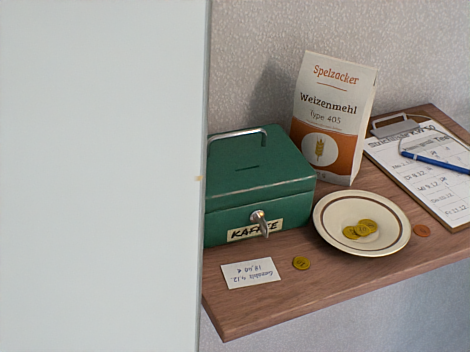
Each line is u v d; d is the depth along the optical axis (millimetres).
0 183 240
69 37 218
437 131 968
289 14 820
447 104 1065
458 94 1062
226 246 757
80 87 231
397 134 956
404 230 771
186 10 231
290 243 767
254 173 739
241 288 708
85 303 299
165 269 309
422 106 1029
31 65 218
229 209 725
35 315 289
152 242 294
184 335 347
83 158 250
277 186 730
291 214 768
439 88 1032
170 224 292
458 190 859
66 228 267
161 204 282
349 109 784
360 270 739
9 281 271
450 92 1050
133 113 247
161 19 229
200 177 283
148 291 313
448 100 1060
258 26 810
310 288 713
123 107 244
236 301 693
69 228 268
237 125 893
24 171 242
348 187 857
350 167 837
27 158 239
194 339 353
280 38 836
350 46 897
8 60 213
